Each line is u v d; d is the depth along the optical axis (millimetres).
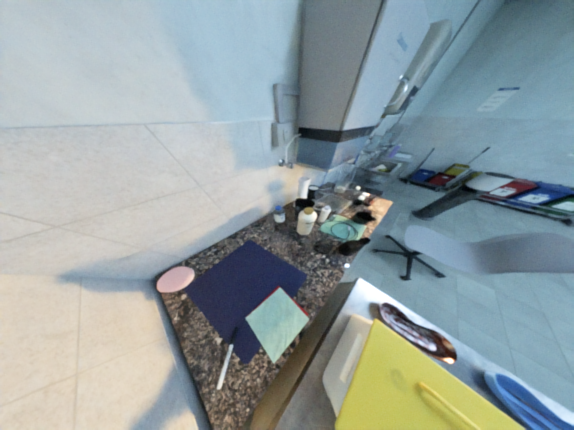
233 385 306
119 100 212
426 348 358
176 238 463
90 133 211
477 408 221
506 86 1688
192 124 291
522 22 1408
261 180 572
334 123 410
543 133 1747
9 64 150
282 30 295
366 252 1471
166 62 219
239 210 603
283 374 407
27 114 173
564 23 1307
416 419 212
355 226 740
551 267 653
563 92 1515
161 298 469
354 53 286
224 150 377
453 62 1566
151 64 211
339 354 324
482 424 210
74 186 235
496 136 1983
